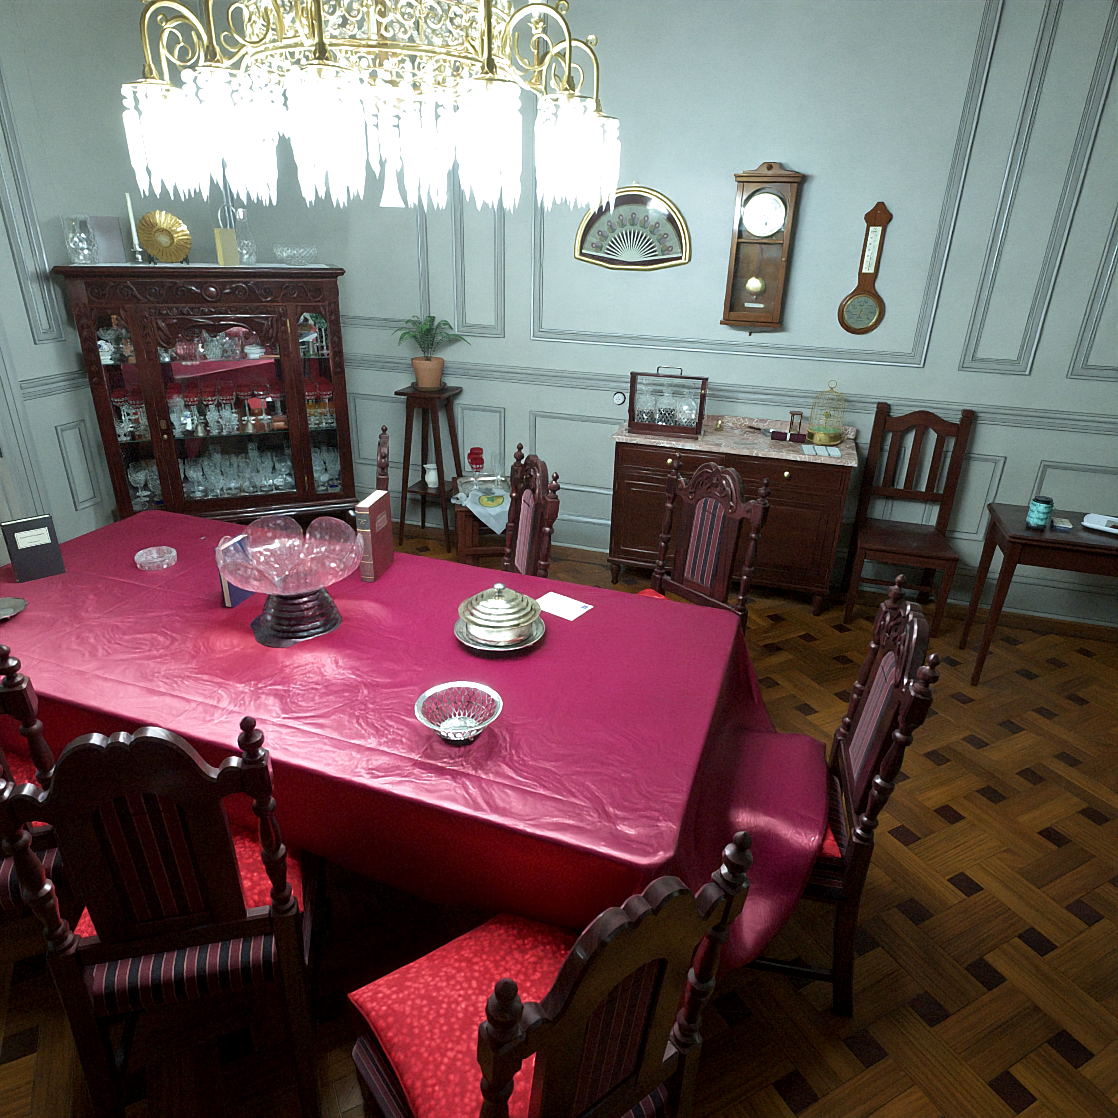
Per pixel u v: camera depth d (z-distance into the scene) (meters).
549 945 1.481
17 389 3.617
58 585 2.338
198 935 1.466
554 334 4.268
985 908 2.260
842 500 3.672
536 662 1.999
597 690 1.885
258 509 4.197
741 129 3.622
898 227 3.580
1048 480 3.797
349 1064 1.792
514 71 1.588
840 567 4.268
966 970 2.068
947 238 3.529
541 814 1.482
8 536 2.284
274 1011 1.907
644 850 1.402
